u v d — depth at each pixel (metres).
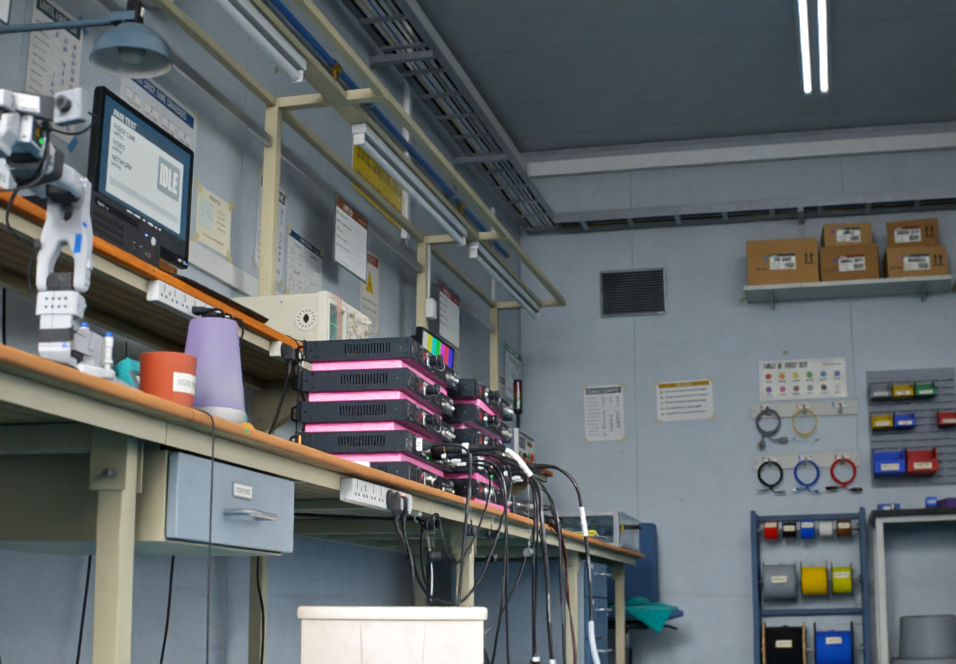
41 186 1.598
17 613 2.666
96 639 1.727
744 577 6.896
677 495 7.065
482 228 6.525
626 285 7.350
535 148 7.593
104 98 2.791
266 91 3.804
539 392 7.356
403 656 2.226
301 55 3.508
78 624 2.891
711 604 6.908
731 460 7.035
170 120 3.457
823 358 7.024
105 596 1.736
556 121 7.176
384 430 2.790
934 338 6.909
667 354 7.231
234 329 2.028
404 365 2.865
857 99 6.830
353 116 3.946
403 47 5.020
